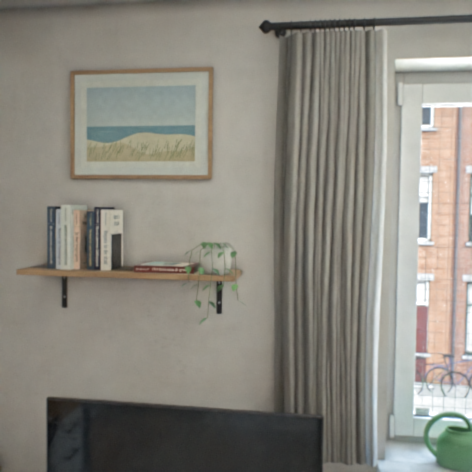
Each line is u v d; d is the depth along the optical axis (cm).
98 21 195.9
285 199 182.0
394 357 201.9
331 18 183.4
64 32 198.0
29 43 200.3
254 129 188.9
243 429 171.5
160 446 175.9
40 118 200.8
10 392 207.3
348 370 177.8
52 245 186.5
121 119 194.9
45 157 201.2
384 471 178.5
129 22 194.1
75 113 197.5
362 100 174.2
